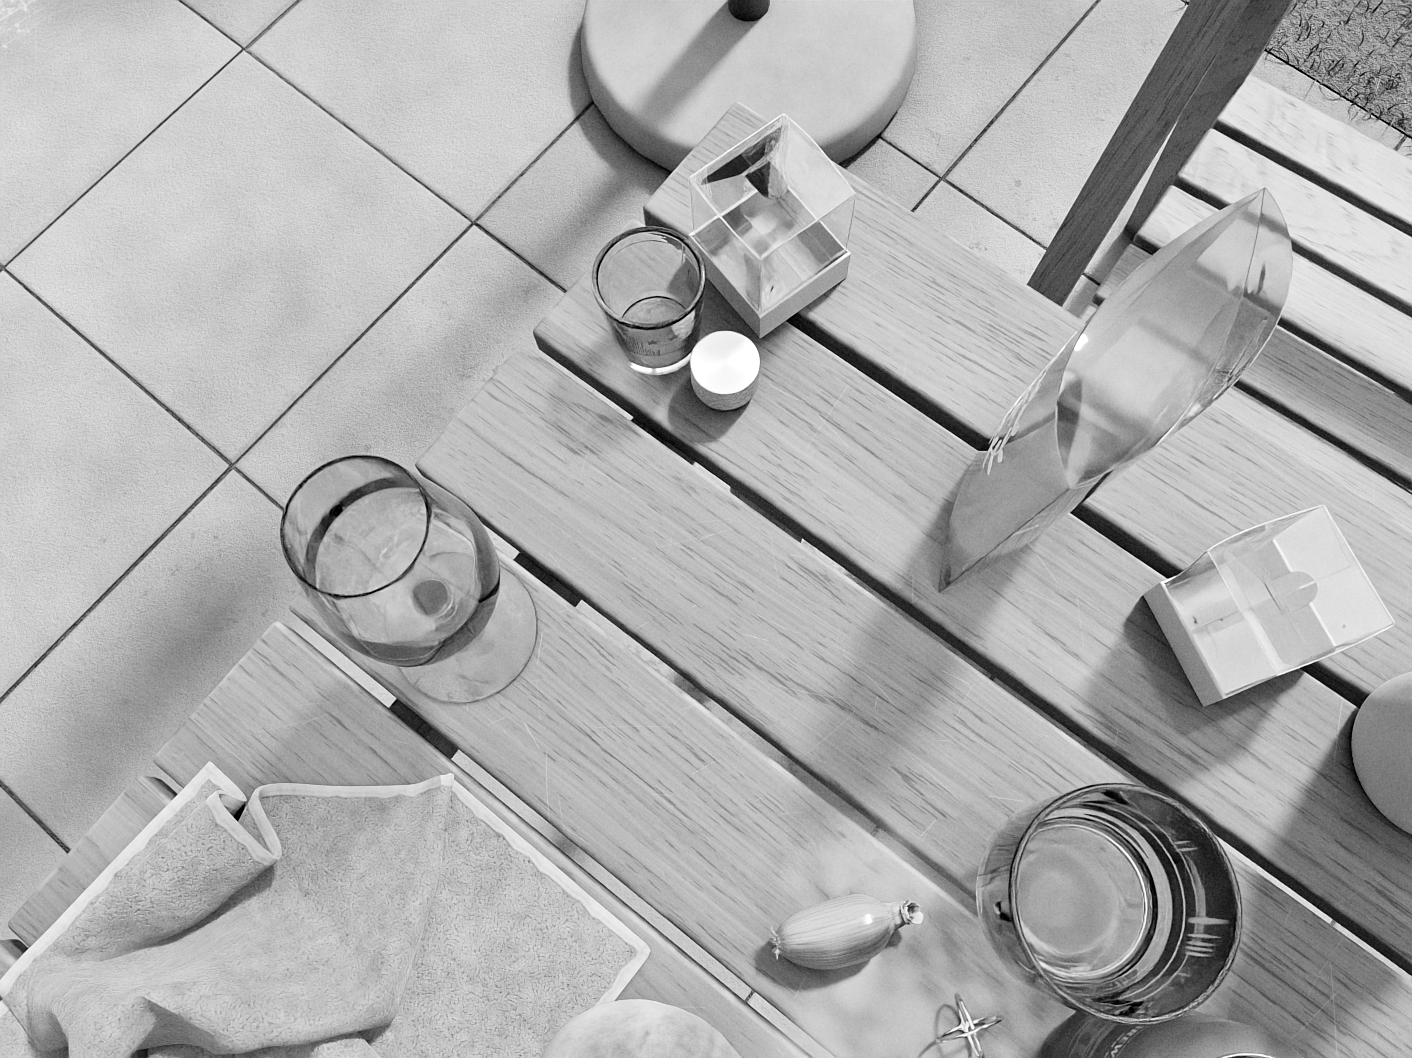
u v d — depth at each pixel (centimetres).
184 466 133.2
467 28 150.1
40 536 131.1
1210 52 82.1
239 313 138.8
